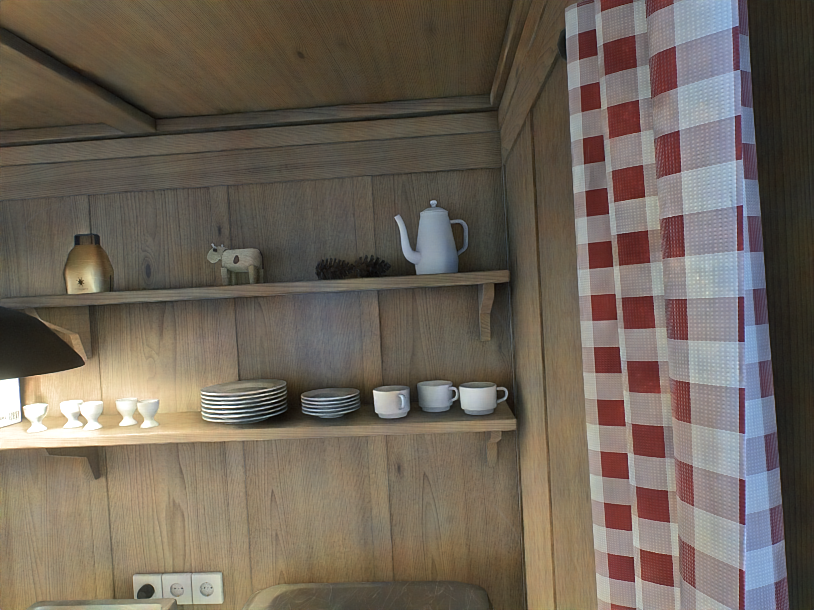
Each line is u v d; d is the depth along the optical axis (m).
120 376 1.525
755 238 0.233
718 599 0.194
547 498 1.018
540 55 0.865
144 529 1.531
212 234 1.500
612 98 0.266
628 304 0.265
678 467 0.210
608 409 0.323
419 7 0.971
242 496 1.507
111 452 1.532
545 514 1.050
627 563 0.324
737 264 0.187
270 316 1.495
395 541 1.490
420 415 1.302
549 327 0.942
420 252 1.299
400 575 1.491
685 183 0.200
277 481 1.505
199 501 1.520
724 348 0.190
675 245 0.204
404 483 1.484
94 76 1.186
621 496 0.323
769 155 0.298
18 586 1.558
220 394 1.271
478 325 1.462
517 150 1.201
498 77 1.236
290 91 1.331
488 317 1.406
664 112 0.205
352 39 1.079
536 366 1.099
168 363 1.516
